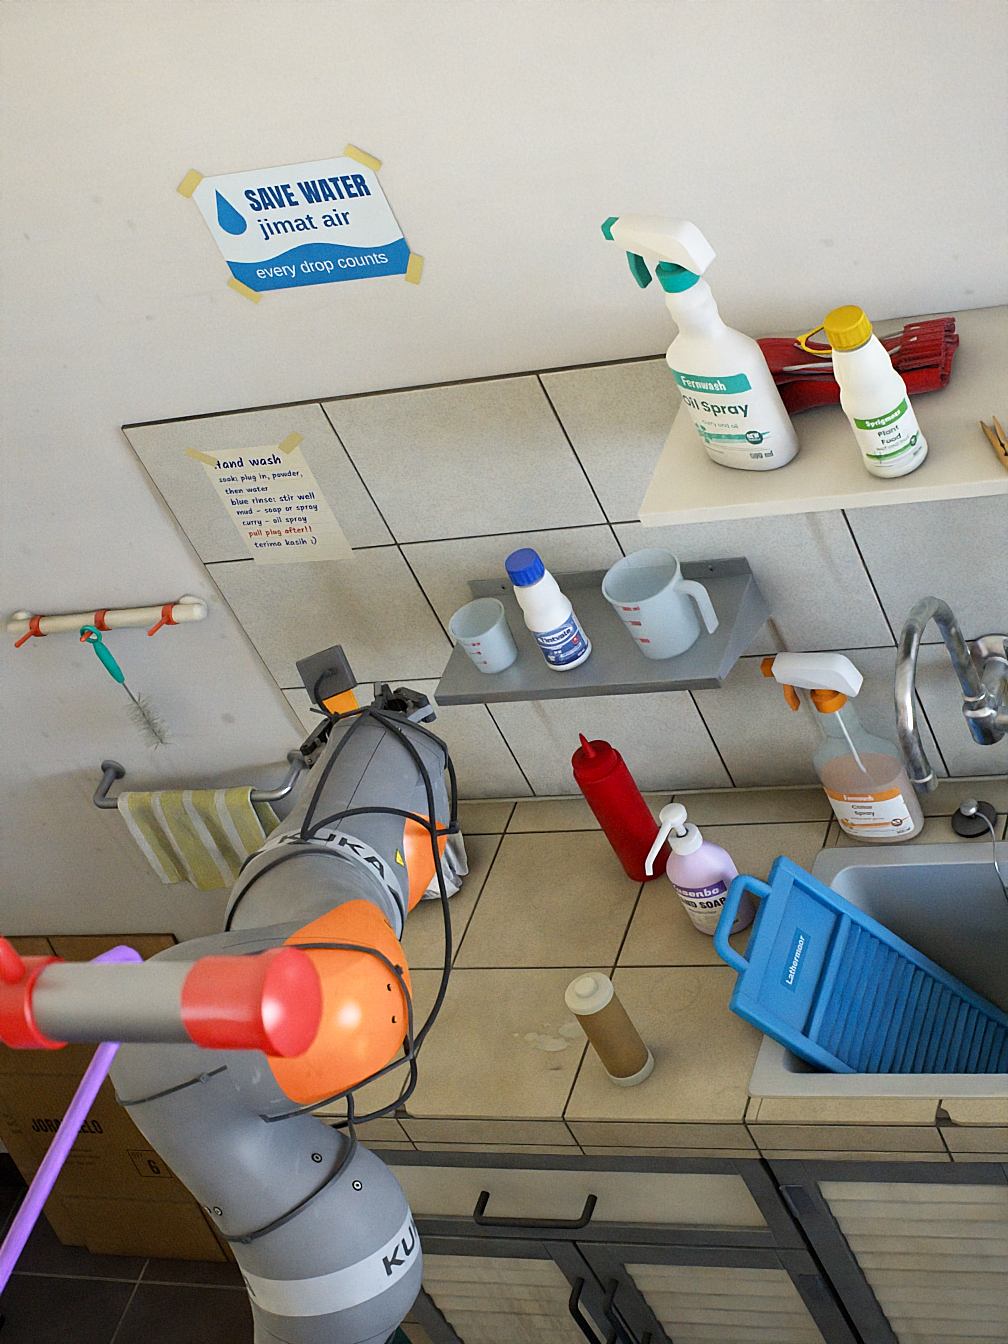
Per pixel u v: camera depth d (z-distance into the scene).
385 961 1.902
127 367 2.767
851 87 2.246
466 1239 2.967
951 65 2.199
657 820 2.974
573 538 2.745
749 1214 2.763
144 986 0.800
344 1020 1.869
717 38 2.251
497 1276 3.019
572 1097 2.725
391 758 2.212
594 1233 2.872
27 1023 0.818
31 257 2.690
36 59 2.493
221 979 0.786
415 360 2.637
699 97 2.302
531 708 2.963
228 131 2.490
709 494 2.332
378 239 2.533
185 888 3.448
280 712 3.117
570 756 3.004
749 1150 2.652
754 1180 2.698
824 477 2.286
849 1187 2.667
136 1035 0.804
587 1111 2.703
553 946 2.894
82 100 2.514
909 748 2.421
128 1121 3.794
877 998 2.749
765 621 2.749
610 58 2.300
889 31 2.193
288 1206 1.932
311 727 3.107
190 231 2.599
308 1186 1.938
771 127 2.302
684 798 2.982
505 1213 2.912
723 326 2.252
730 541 2.680
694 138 2.336
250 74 2.431
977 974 2.864
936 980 2.804
